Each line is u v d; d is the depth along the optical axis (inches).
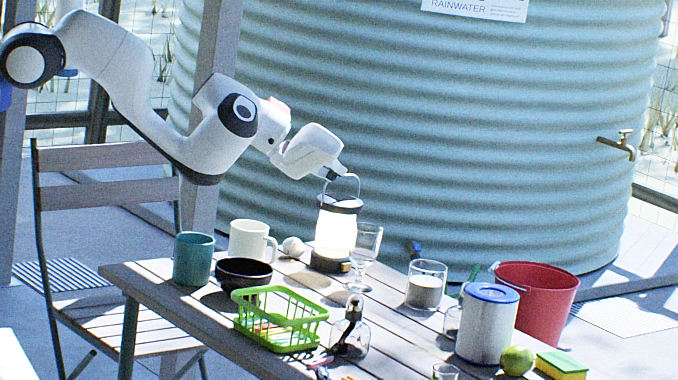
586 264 231.45
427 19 208.29
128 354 129.24
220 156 113.77
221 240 224.65
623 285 232.27
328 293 129.97
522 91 213.39
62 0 194.83
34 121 260.21
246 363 113.71
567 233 225.15
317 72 213.32
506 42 210.56
